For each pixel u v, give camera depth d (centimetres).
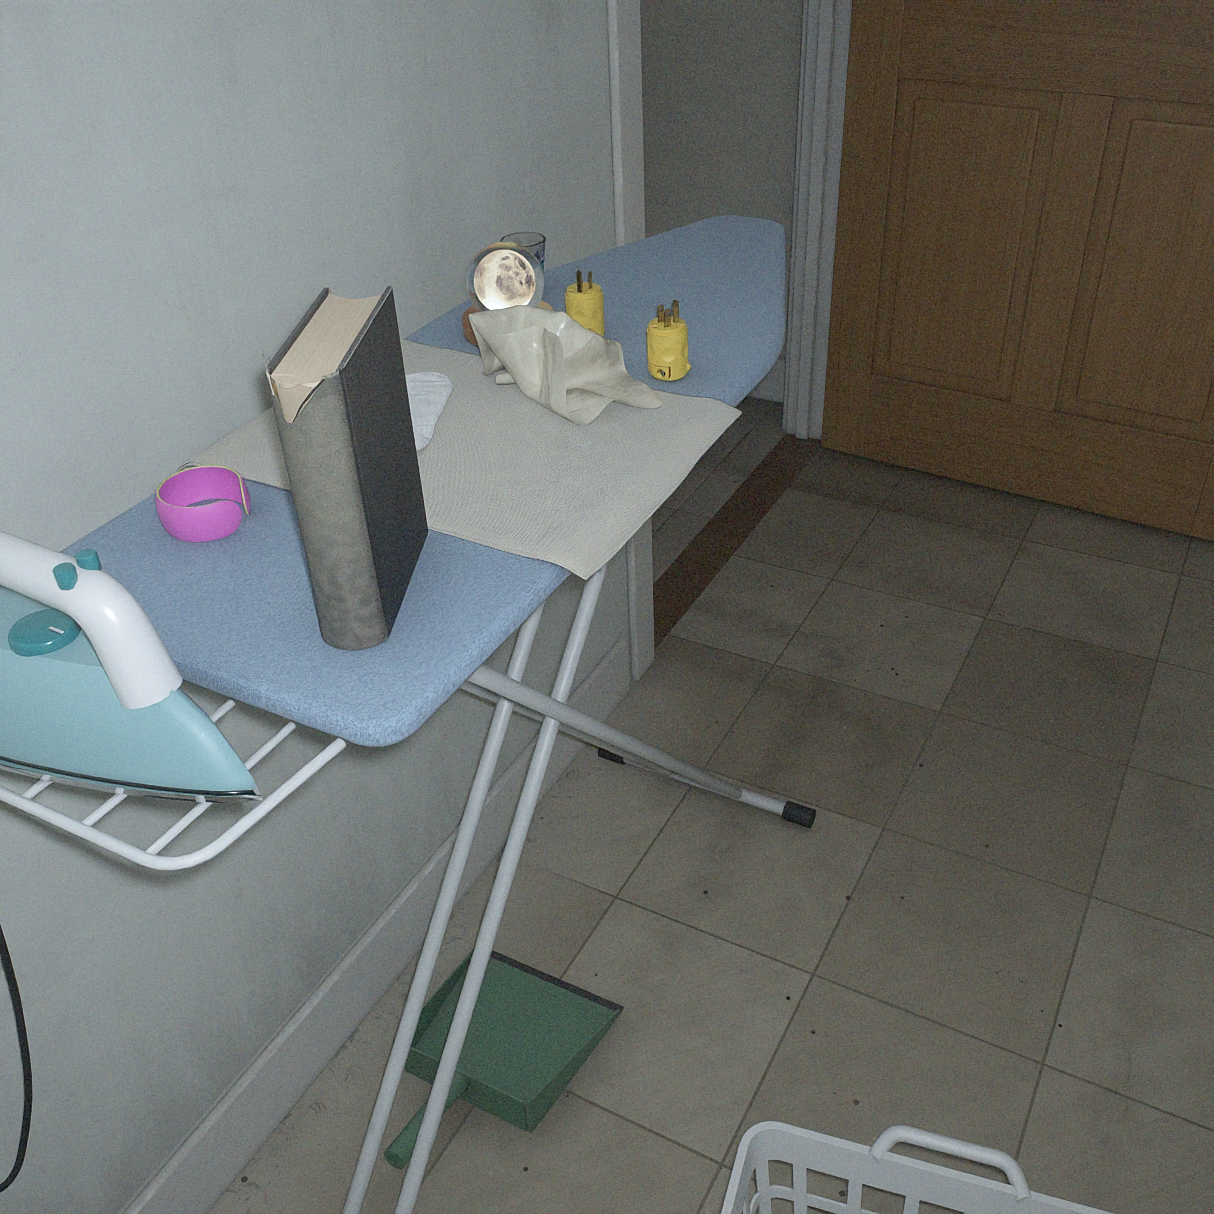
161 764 71.9
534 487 98.6
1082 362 242.6
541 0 141.8
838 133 249.3
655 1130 147.4
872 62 234.1
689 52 271.6
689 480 276.7
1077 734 202.1
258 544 93.6
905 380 265.4
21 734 73.8
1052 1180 140.4
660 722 208.7
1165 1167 141.1
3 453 93.9
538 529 93.1
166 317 104.6
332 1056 156.8
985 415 259.0
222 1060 138.5
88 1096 120.4
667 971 166.4
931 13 223.9
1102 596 233.7
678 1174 142.8
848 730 205.2
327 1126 149.5
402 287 132.3
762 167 277.6
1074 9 211.0
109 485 103.7
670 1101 150.5
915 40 227.8
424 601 86.5
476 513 95.4
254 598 87.6
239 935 135.5
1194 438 238.8
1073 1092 149.3
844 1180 141.4
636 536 200.9
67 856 110.0
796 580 242.2
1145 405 239.9
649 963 167.6
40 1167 116.9
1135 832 183.8
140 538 95.1
